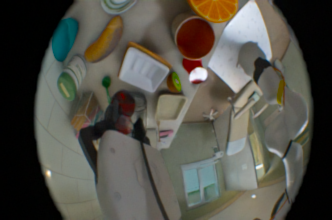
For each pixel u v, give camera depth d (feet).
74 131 0.663
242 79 1.338
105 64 0.624
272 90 0.521
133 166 0.242
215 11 0.281
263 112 5.637
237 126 3.961
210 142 8.271
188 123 8.679
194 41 0.622
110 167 0.173
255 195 3.986
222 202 5.667
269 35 1.601
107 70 0.682
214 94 6.020
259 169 5.393
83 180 0.646
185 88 1.103
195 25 0.517
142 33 0.524
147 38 0.568
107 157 0.182
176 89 0.839
